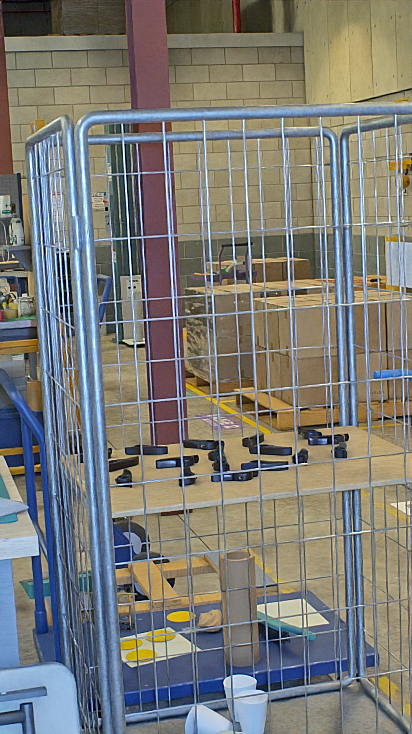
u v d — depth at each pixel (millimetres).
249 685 2894
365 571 4506
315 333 7343
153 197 5266
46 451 2749
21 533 2177
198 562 4220
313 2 13228
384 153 11770
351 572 2983
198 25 18169
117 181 12135
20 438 6429
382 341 7467
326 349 7374
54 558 2786
